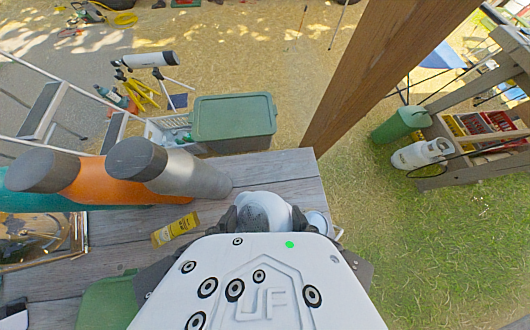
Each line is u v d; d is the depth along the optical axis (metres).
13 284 0.251
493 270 0.818
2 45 1.347
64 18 1.547
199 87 1.231
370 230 0.882
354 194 0.962
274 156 0.381
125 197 0.175
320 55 1.482
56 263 0.270
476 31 1.929
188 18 1.613
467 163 0.739
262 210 0.137
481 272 0.821
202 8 1.706
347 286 0.052
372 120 1.200
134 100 1.024
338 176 1.003
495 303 0.764
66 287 0.257
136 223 0.306
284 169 0.369
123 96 1.087
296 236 0.080
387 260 0.812
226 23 1.611
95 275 0.268
